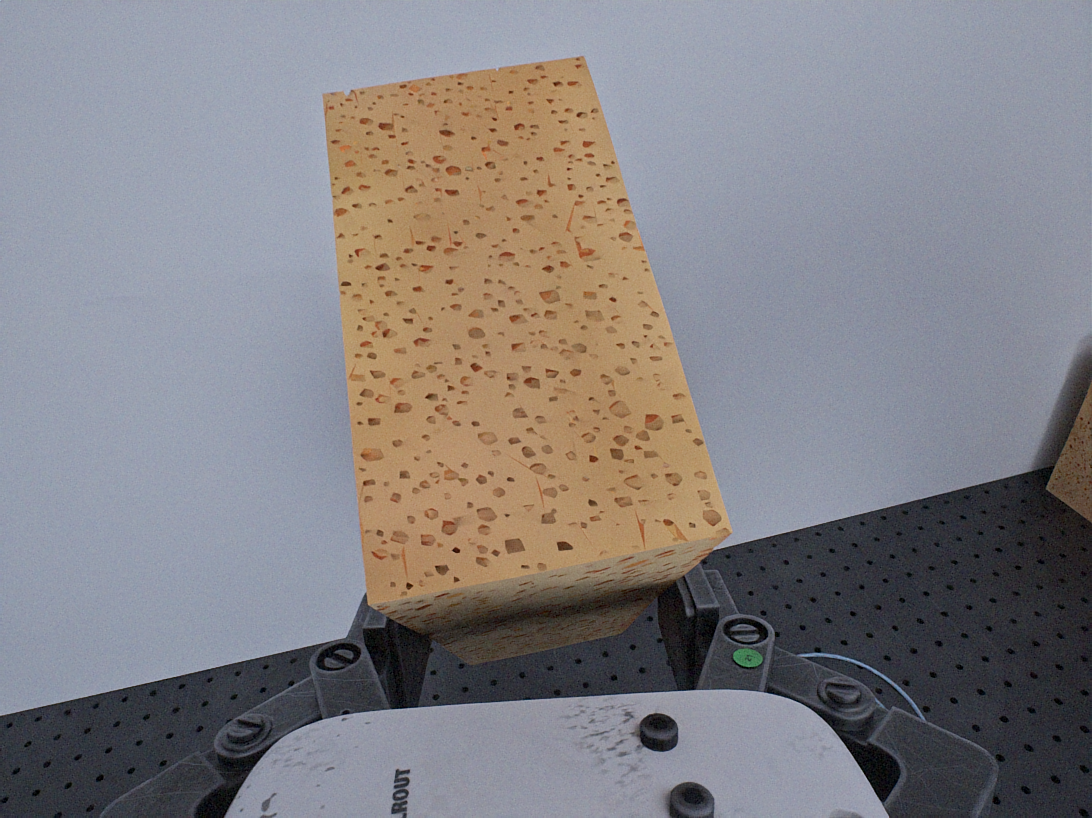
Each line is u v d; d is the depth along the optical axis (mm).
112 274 423
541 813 92
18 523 499
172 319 446
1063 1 467
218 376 474
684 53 430
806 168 491
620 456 121
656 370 127
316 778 102
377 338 129
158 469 502
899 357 609
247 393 486
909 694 540
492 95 154
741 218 501
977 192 535
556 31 407
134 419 477
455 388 125
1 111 364
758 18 429
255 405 492
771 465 645
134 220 409
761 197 496
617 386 125
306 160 414
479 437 123
